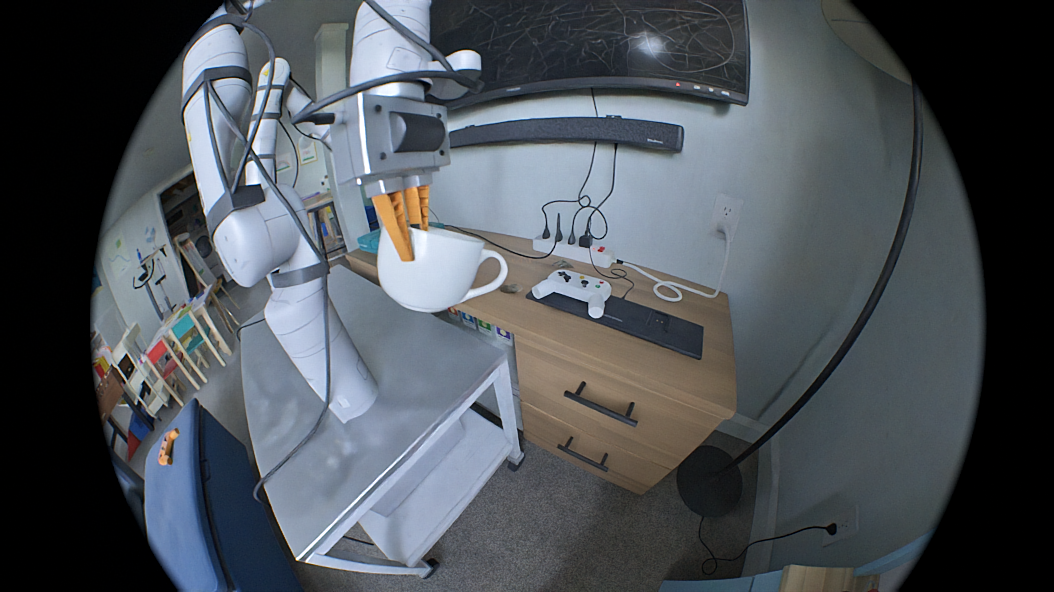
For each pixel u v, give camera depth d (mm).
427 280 241
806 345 481
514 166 716
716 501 577
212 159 68
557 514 626
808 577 87
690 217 537
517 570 489
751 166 382
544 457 779
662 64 306
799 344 495
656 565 468
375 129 126
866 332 310
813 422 455
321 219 3022
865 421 239
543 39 370
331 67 749
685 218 546
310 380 244
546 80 441
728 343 413
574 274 525
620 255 705
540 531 584
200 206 1911
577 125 490
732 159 401
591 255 650
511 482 708
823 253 357
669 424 390
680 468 698
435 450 523
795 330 489
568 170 641
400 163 160
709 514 551
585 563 502
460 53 121
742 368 648
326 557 167
